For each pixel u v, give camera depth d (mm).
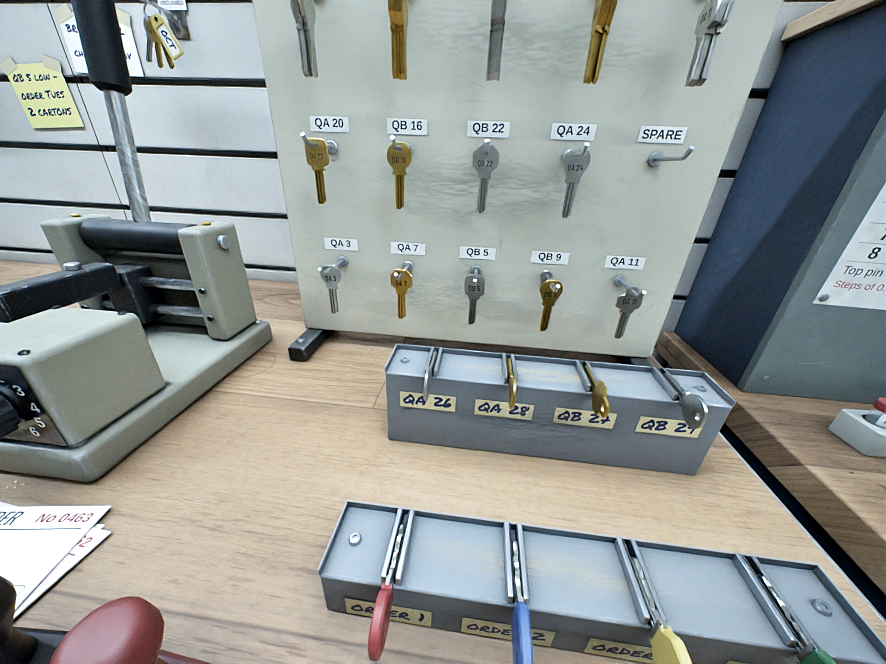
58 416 226
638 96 296
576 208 342
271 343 448
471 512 240
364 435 303
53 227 345
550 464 281
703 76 257
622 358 429
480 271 381
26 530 213
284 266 664
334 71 314
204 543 214
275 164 580
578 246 358
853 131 346
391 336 479
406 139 332
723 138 302
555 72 295
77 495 240
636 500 254
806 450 363
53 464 240
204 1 499
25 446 241
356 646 171
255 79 528
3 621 131
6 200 683
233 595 189
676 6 268
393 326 428
